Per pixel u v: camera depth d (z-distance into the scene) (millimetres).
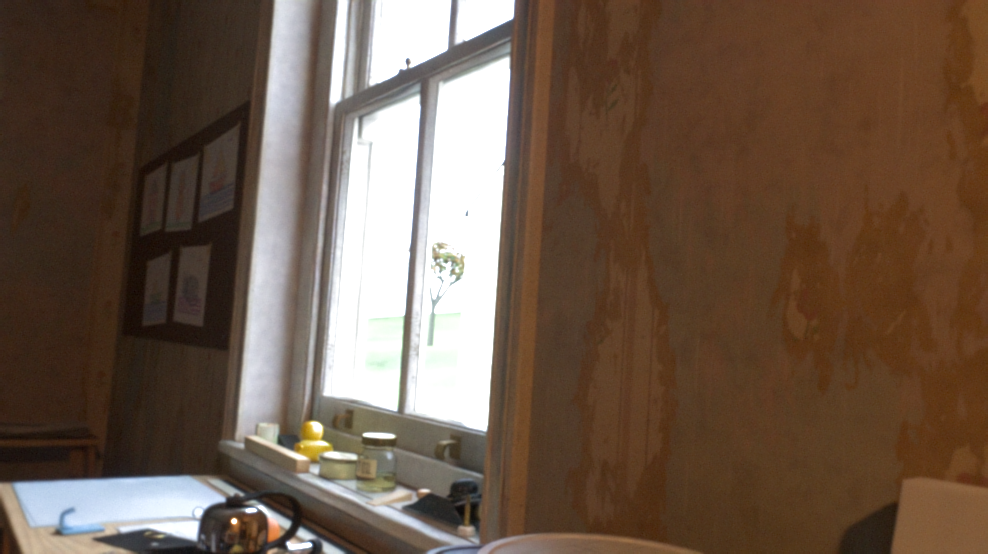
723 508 747
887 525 622
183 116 2574
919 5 642
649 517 819
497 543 690
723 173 785
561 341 957
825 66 705
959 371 590
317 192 1880
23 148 2951
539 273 1004
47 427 2679
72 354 3021
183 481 1673
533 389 992
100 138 3097
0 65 2918
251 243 1872
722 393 760
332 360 1826
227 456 1900
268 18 1936
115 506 1412
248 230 1897
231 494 1562
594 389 903
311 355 1844
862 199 665
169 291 2475
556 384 957
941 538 531
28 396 2937
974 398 580
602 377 895
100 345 3076
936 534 534
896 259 637
